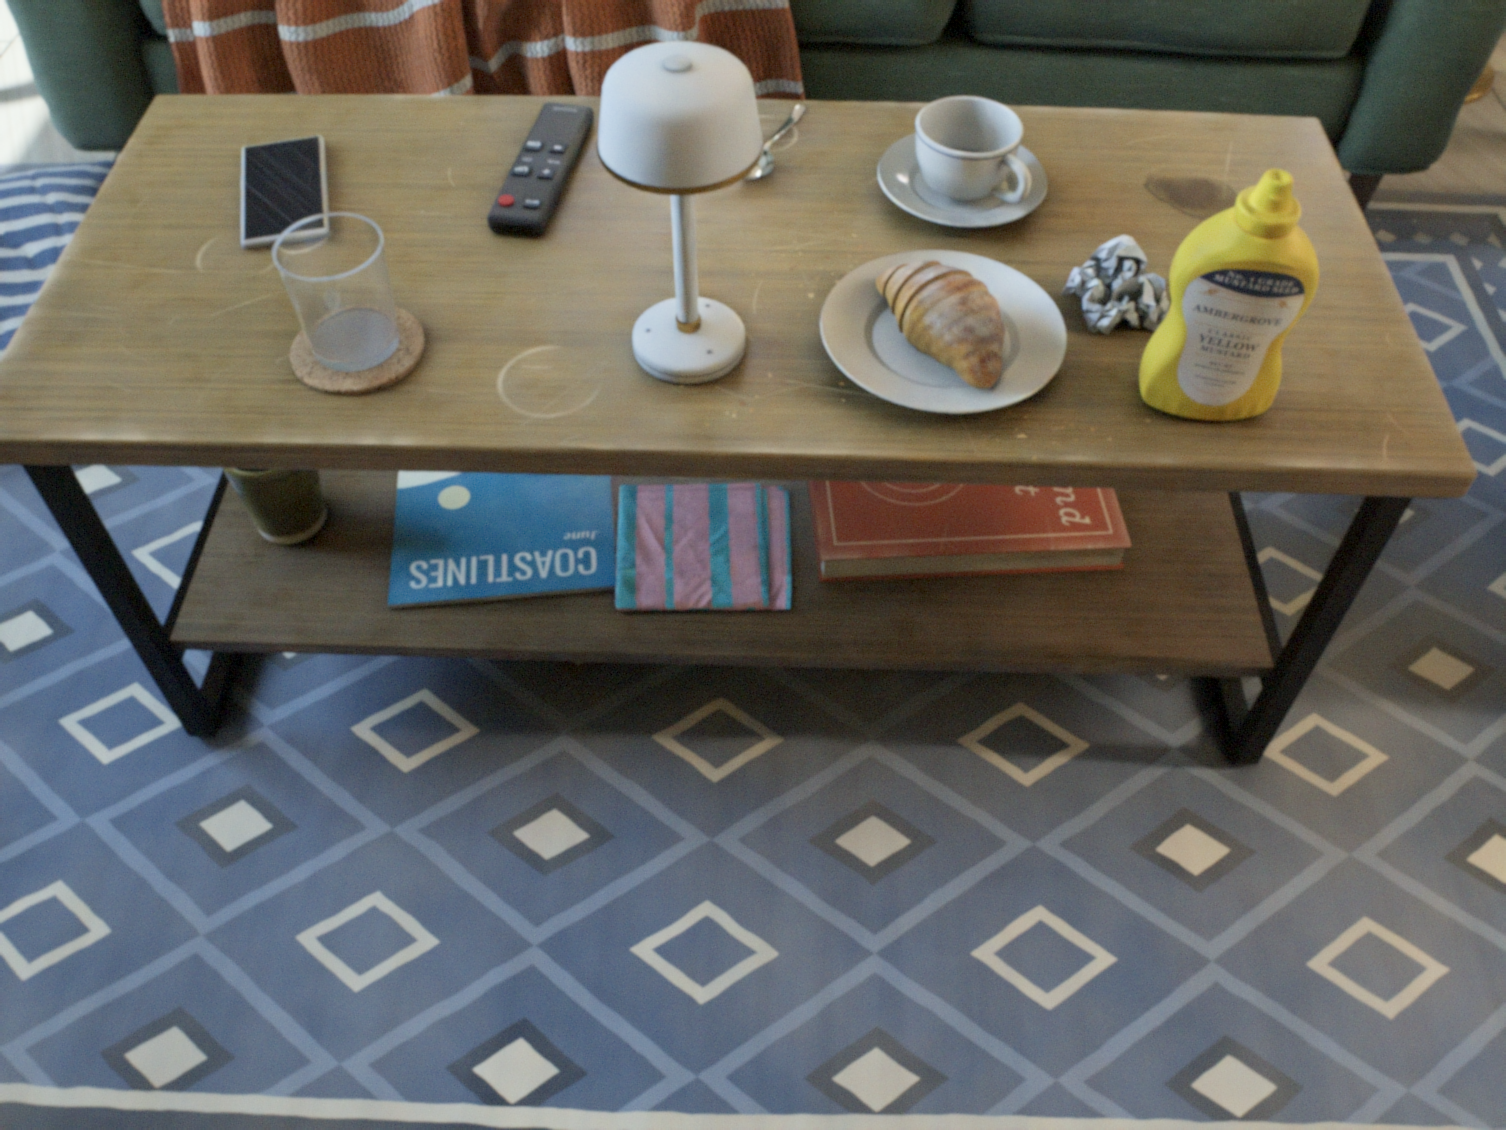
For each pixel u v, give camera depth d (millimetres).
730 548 1236
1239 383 908
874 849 1206
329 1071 1072
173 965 1127
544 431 926
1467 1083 1070
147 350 978
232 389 952
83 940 1140
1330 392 960
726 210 1092
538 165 1103
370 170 1127
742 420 934
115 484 1488
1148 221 1090
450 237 1067
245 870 1186
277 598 1200
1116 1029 1100
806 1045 1091
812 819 1225
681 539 1243
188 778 1245
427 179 1118
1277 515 1472
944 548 1201
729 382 959
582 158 1139
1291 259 825
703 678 1326
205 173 1124
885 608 1199
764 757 1268
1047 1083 1071
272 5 1469
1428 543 1448
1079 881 1186
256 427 927
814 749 1274
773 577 1217
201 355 975
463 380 959
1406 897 1178
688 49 819
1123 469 916
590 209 1092
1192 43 1500
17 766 1251
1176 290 867
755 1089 1068
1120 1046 1091
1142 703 1310
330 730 1282
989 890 1181
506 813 1226
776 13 1465
